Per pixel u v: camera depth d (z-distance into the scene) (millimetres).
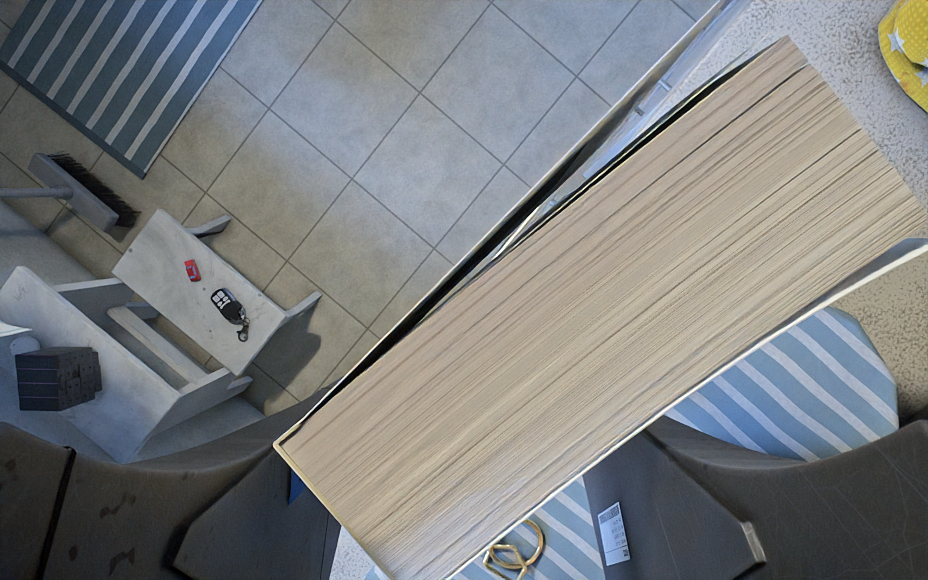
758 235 82
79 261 1460
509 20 1332
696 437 89
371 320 1432
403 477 82
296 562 96
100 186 1396
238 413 1400
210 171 1414
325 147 1391
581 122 1348
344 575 541
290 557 93
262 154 1402
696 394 390
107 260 1455
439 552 83
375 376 82
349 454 82
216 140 1405
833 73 466
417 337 82
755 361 385
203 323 1199
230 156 1407
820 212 82
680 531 78
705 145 81
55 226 1454
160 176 1423
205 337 1202
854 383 383
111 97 1403
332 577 542
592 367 82
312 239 1418
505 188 1376
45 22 1392
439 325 82
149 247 1187
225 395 1326
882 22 451
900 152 470
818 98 81
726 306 82
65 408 883
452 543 83
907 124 467
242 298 1187
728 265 82
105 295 1179
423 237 1401
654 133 93
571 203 84
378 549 83
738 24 466
